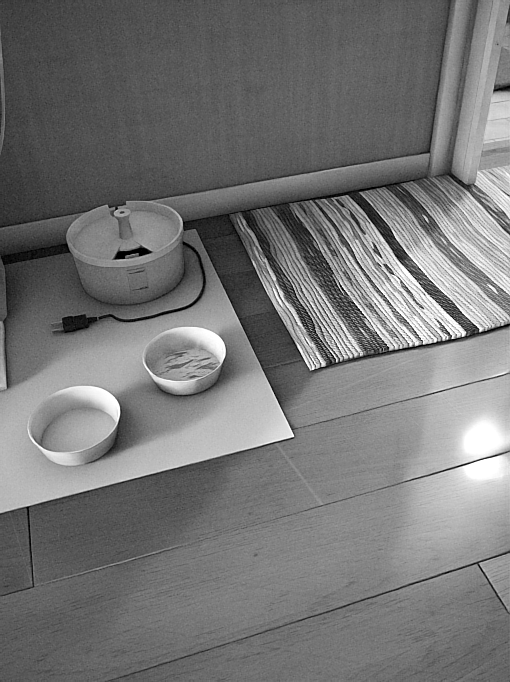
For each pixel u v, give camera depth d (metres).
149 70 1.161
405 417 0.934
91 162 1.232
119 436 0.921
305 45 1.216
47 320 1.123
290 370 1.015
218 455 0.889
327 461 0.880
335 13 1.195
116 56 1.130
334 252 1.243
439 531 0.793
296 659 0.684
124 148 1.235
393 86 1.319
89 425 0.933
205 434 0.918
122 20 1.098
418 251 1.239
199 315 1.120
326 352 1.028
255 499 0.838
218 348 1.021
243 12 1.147
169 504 0.836
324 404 0.959
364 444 0.900
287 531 0.800
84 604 0.737
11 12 1.042
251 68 1.213
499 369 1.002
